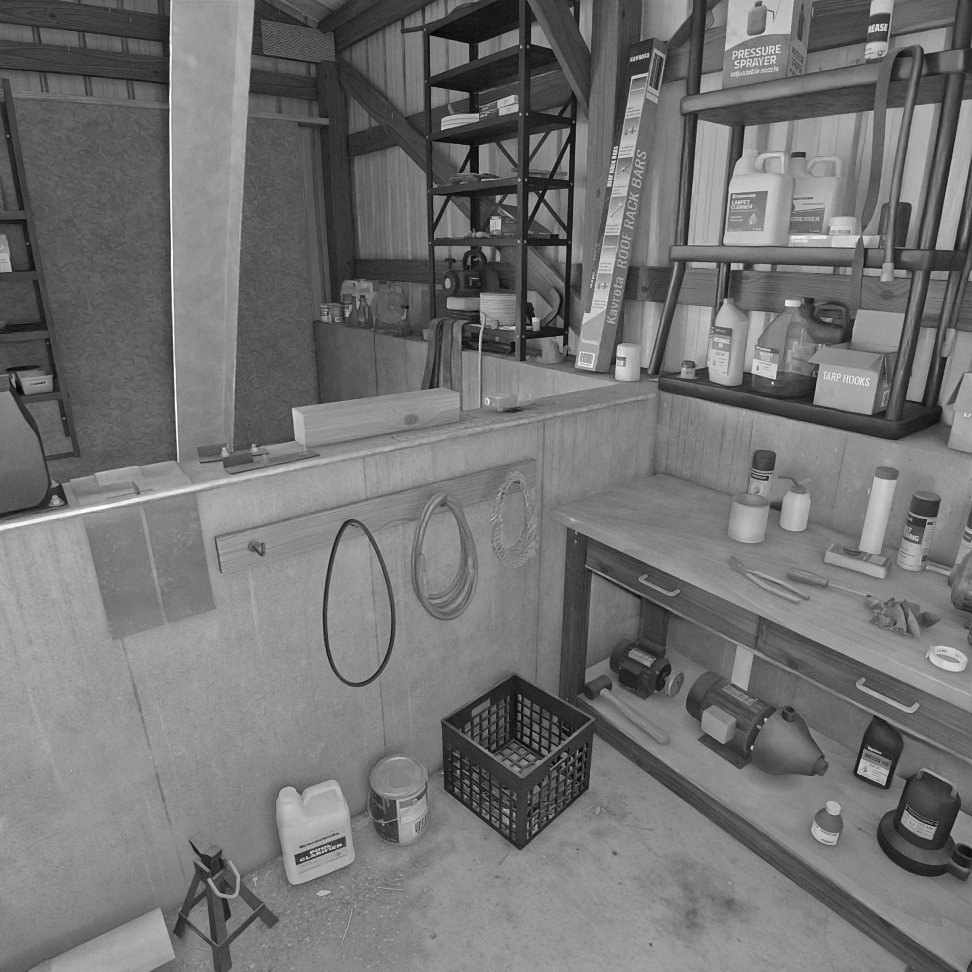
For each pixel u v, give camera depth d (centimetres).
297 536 154.5
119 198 363.5
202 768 157.7
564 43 237.9
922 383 195.3
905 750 183.0
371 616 177.2
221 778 161.8
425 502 175.3
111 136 352.3
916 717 127.0
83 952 140.2
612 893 169.9
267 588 155.5
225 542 143.8
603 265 251.3
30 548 121.7
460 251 368.1
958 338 184.6
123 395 394.1
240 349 430.5
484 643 208.1
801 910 163.8
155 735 147.8
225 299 137.8
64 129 337.9
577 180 288.1
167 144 370.4
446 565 188.9
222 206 124.3
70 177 346.0
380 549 172.9
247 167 401.0
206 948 154.3
